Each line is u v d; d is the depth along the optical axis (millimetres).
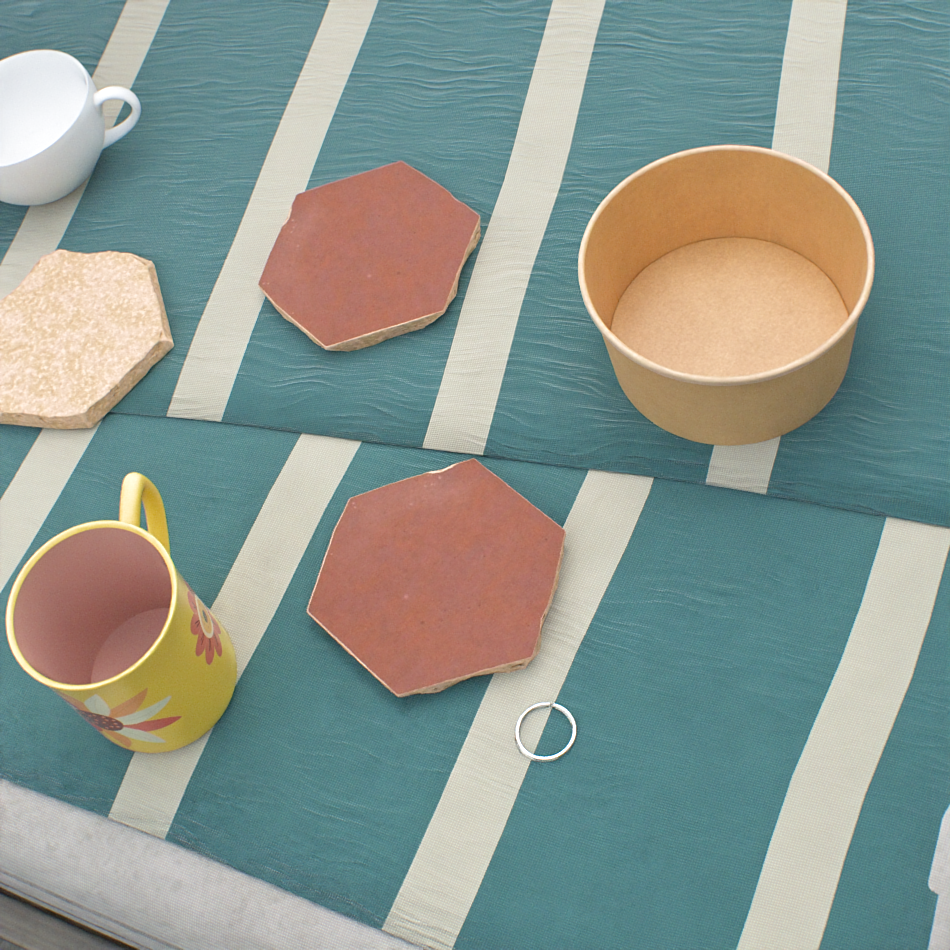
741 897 668
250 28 1011
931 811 672
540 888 687
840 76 897
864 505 753
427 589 761
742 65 915
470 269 871
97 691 671
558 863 691
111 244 933
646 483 784
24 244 947
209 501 826
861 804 678
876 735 693
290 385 852
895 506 749
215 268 907
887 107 879
